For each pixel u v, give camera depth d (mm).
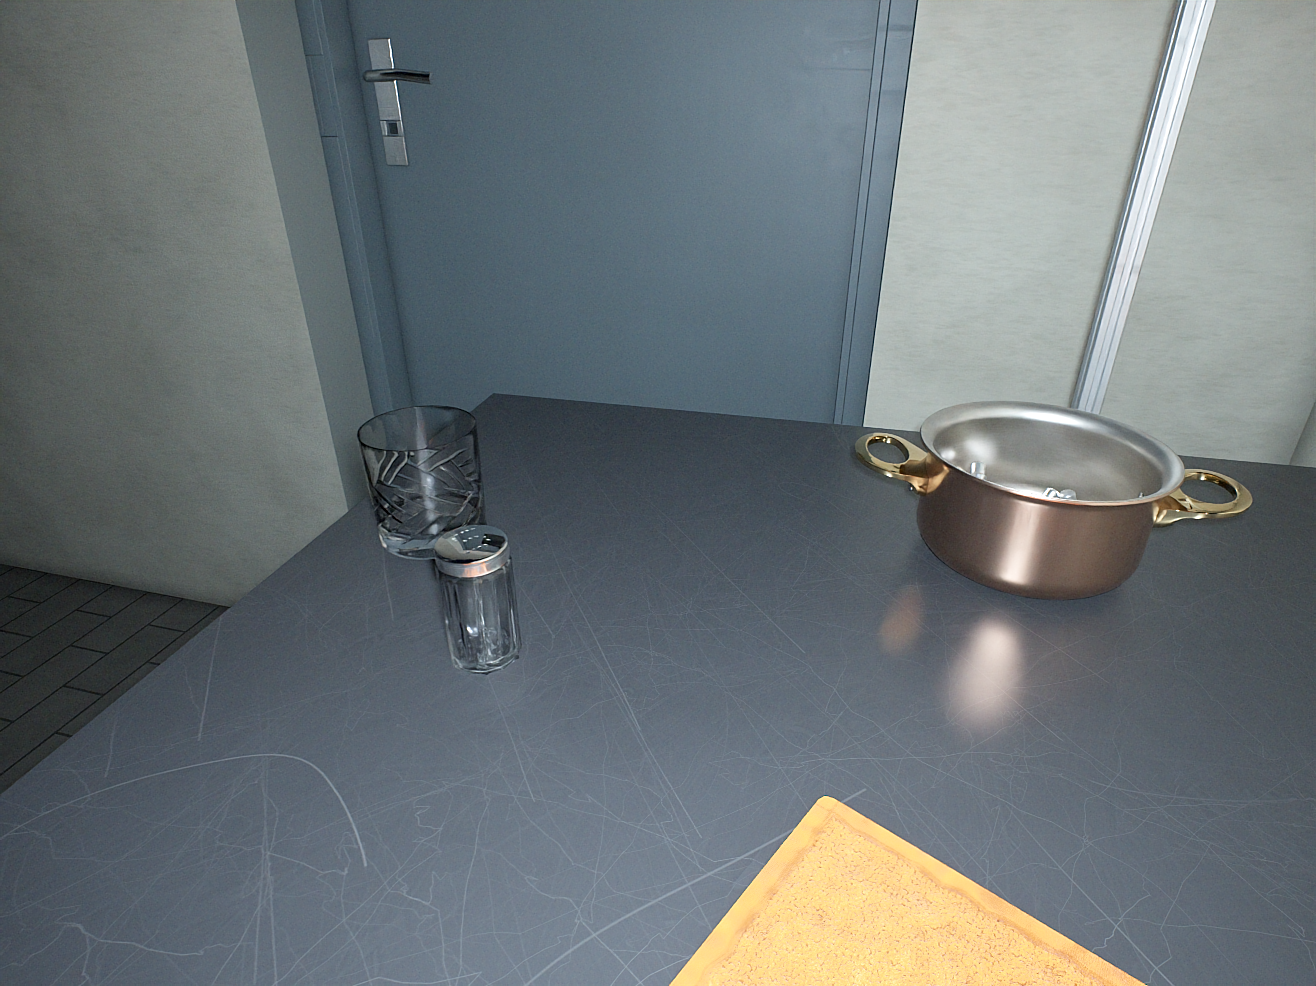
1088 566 498
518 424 801
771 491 670
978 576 529
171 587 1766
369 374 1510
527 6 1203
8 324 1526
